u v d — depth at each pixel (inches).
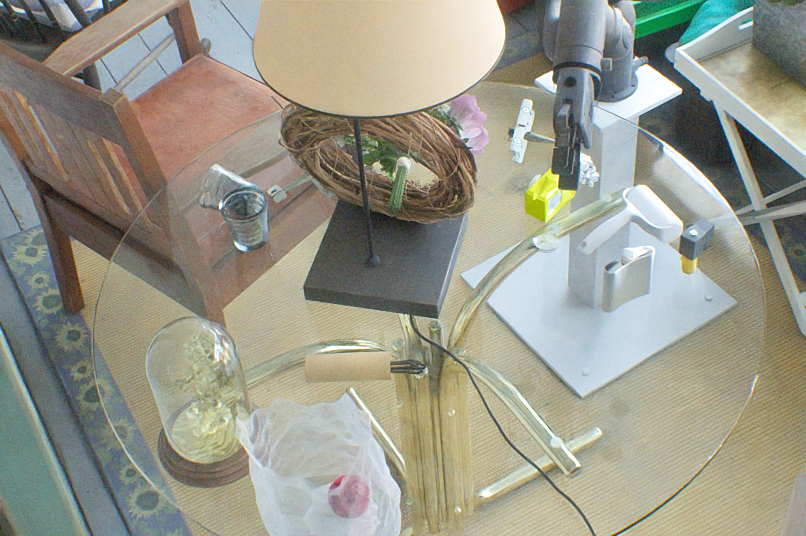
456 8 68.70
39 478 24.20
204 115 117.42
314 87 69.76
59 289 125.90
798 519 76.04
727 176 134.35
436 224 88.51
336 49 68.15
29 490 24.27
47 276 131.34
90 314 127.14
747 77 117.20
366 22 67.12
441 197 84.22
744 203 131.34
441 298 84.19
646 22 131.79
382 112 69.49
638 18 131.99
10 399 22.63
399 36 67.62
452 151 79.46
